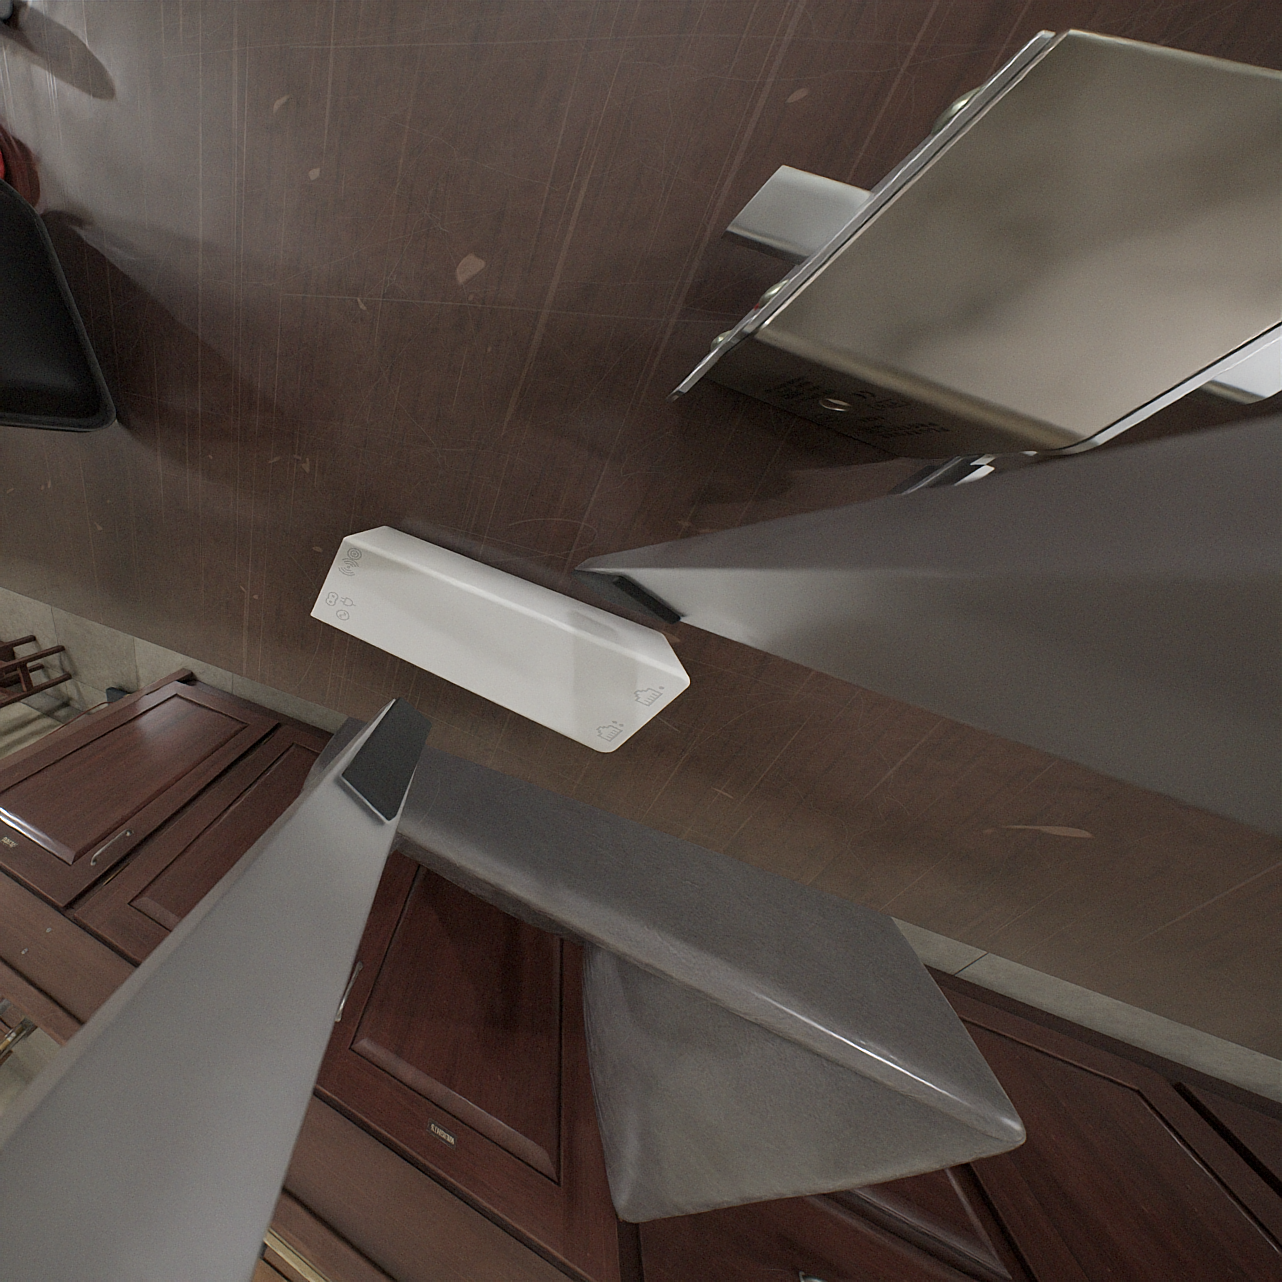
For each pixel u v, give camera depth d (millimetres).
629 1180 491
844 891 109
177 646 181
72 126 119
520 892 383
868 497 82
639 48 73
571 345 92
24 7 113
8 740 1889
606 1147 527
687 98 73
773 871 114
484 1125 622
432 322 101
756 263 77
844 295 54
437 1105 635
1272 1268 589
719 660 101
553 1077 681
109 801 1053
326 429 120
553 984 803
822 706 96
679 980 349
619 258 84
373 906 896
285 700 1517
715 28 70
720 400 85
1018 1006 916
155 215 118
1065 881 90
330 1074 650
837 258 53
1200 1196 647
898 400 58
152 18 102
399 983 772
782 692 99
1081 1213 615
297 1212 529
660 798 119
